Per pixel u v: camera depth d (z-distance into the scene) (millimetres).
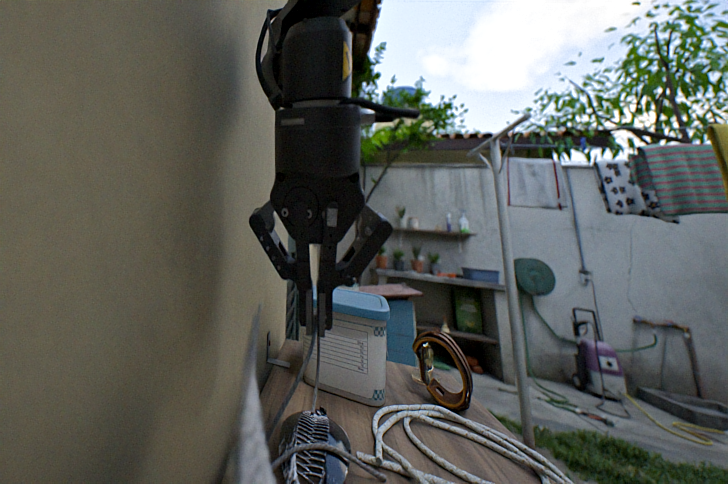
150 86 154
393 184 4096
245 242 342
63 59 103
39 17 94
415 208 3941
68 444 105
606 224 3263
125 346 135
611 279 3161
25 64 89
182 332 190
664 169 1697
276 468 247
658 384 2896
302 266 248
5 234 84
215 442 249
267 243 255
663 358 2920
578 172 3438
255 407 130
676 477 1749
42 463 95
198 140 213
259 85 413
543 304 3306
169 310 174
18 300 88
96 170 118
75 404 108
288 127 224
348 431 310
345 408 356
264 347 456
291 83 229
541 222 3460
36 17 93
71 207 106
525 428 1677
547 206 2091
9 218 85
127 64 136
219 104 255
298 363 481
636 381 2950
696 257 2983
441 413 357
